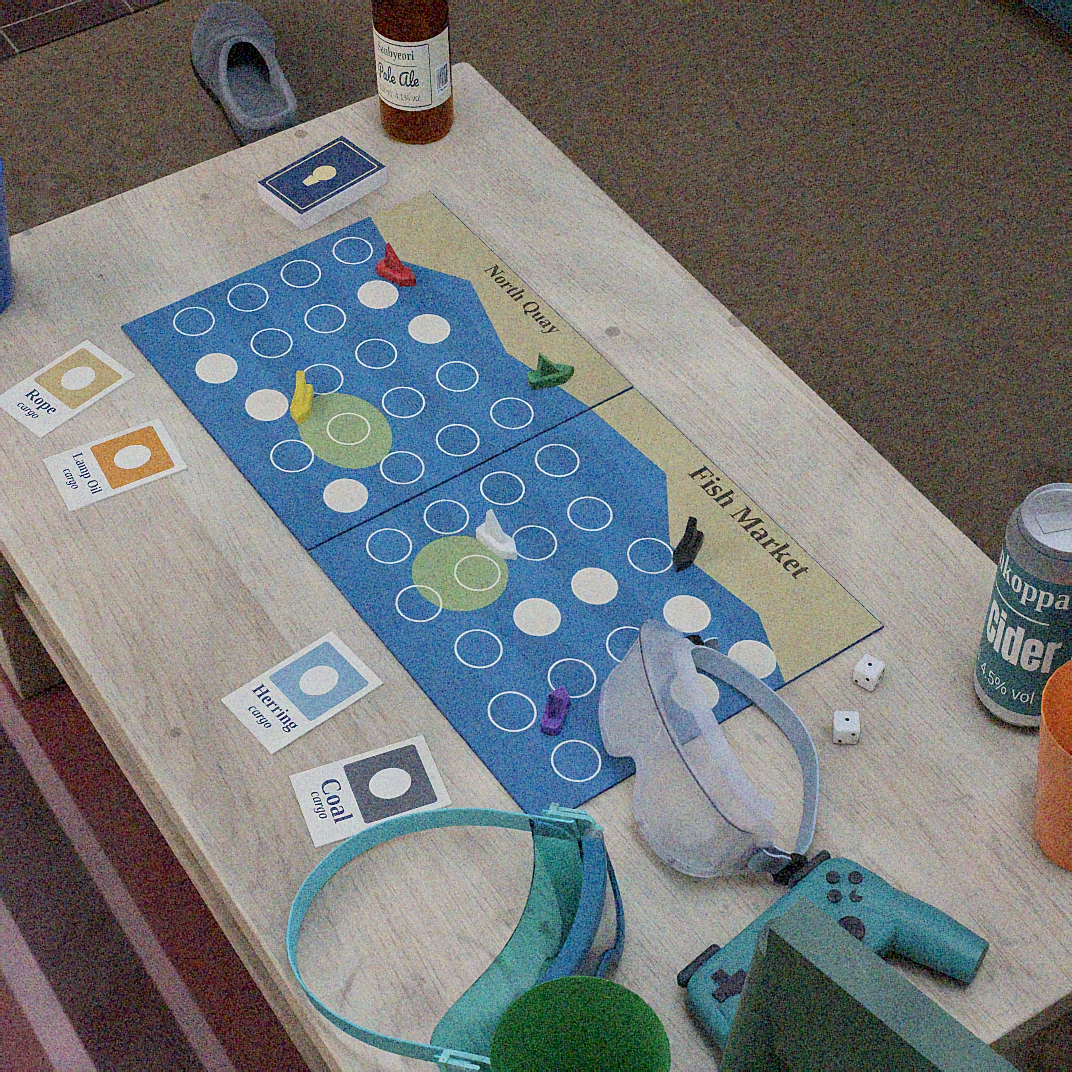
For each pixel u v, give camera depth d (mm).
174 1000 1698
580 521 1453
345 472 1486
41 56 2560
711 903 1253
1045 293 2256
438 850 1280
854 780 1310
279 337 1579
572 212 1676
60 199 2379
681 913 1249
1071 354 2193
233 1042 1673
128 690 1364
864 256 2299
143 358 1570
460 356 1563
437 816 1267
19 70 2542
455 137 1741
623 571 1422
